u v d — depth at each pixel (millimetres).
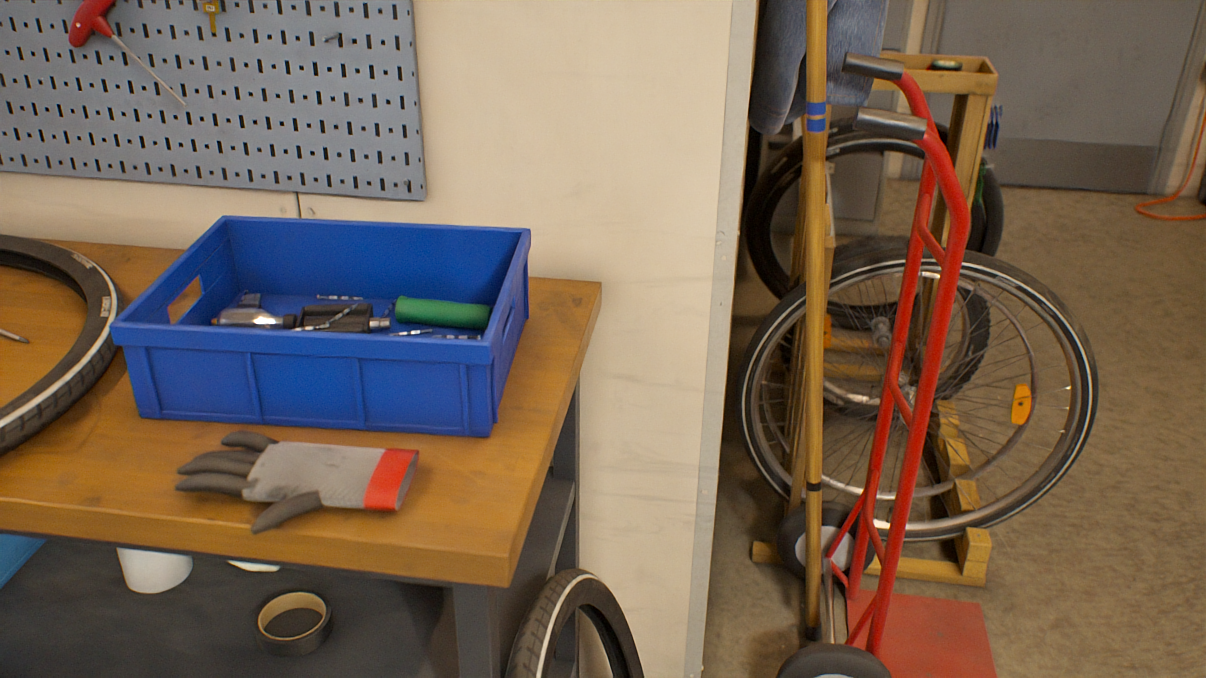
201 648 1276
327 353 1072
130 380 1117
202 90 1409
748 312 3228
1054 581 2183
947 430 2507
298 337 1065
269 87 1392
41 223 1573
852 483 2471
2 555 1358
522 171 1412
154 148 1463
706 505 1636
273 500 1003
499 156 1407
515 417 1151
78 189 1534
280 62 1373
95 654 1265
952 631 2045
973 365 2541
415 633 1301
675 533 1673
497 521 994
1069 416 2024
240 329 1071
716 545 2271
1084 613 2102
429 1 1320
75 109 1453
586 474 1644
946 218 2657
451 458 1082
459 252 1325
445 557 964
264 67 1380
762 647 2012
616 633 1517
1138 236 3778
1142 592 2157
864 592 2136
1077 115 4037
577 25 1306
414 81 1358
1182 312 3259
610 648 1587
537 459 1082
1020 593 2150
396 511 994
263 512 968
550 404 1174
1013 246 3689
